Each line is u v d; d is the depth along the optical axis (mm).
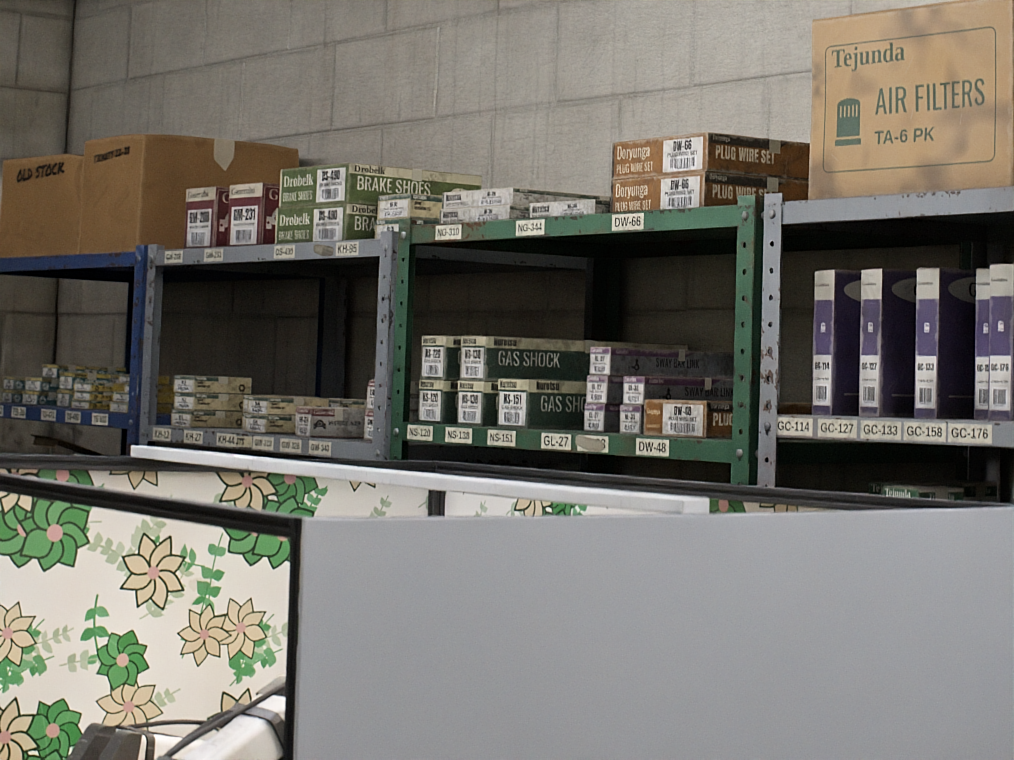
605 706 2181
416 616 2066
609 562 2201
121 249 4872
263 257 4332
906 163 3095
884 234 3394
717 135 3468
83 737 2829
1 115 6047
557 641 2155
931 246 3650
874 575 2404
